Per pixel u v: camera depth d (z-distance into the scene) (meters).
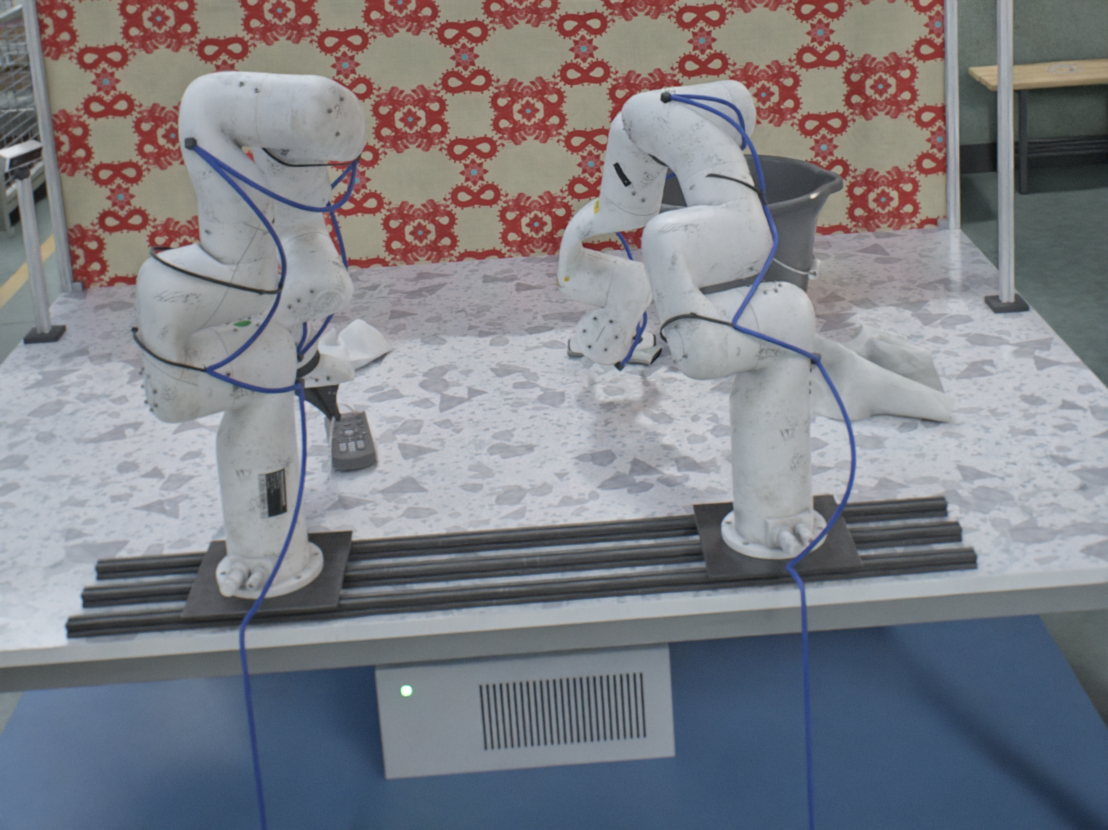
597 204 2.175
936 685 2.521
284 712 2.561
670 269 1.810
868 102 3.052
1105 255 5.157
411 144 3.037
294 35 2.985
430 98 3.020
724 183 1.877
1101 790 2.250
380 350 2.610
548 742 2.374
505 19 2.993
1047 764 2.313
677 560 1.900
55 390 2.569
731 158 1.895
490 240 3.082
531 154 3.050
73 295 3.037
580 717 2.367
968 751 2.354
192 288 1.729
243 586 1.843
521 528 1.971
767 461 1.838
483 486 2.136
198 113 1.747
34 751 2.501
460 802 2.314
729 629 1.846
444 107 3.024
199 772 2.422
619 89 3.029
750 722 2.457
